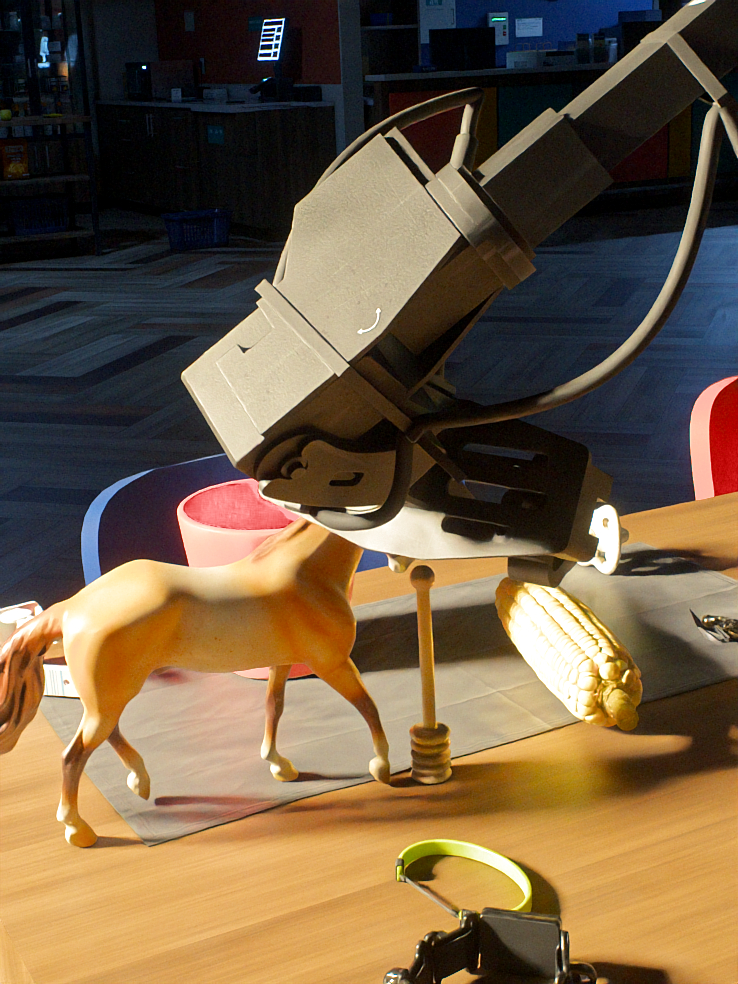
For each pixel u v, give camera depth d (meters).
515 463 0.600
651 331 0.481
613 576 1.016
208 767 0.769
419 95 10.256
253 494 0.925
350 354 0.490
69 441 5.227
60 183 12.556
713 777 0.739
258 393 0.502
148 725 0.821
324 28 10.279
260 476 0.509
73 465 4.918
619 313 7.183
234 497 0.920
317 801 0.732
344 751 0.780
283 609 0.689
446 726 0.746
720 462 1.669
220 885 0.662
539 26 13.512
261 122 10.118
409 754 0.774
